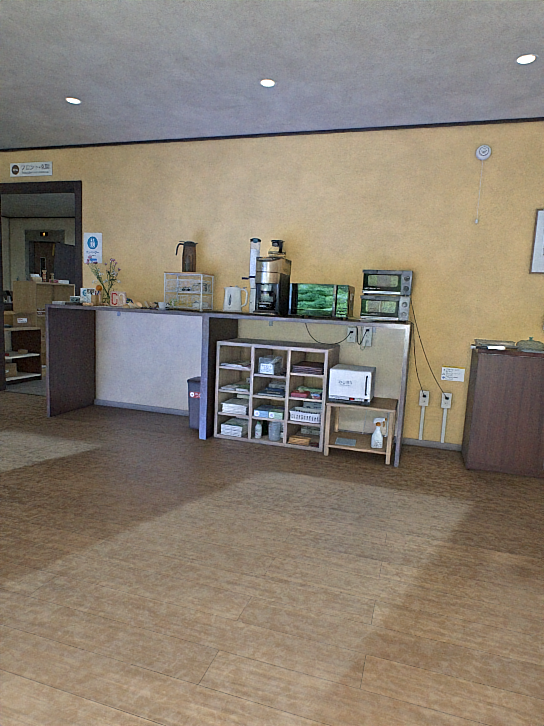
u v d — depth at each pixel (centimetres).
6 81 322.8
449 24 234.3
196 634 158.9
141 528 229.5
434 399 383.8
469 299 367.8
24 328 567.7
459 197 361.9
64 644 151.5
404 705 134.5
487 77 285.2
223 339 396.5
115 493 268.4
